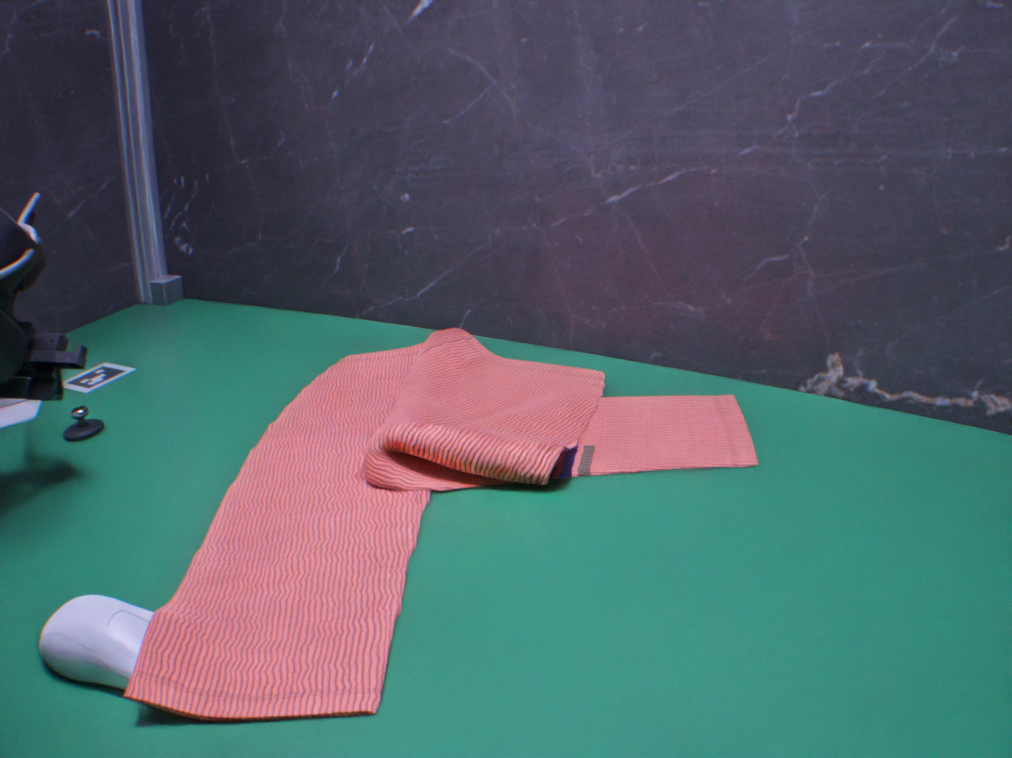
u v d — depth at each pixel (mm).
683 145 884
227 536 685
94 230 1198
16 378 758
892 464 806
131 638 526
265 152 1118
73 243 1171
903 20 741
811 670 565
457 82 956
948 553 682
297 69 1039
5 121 1017
